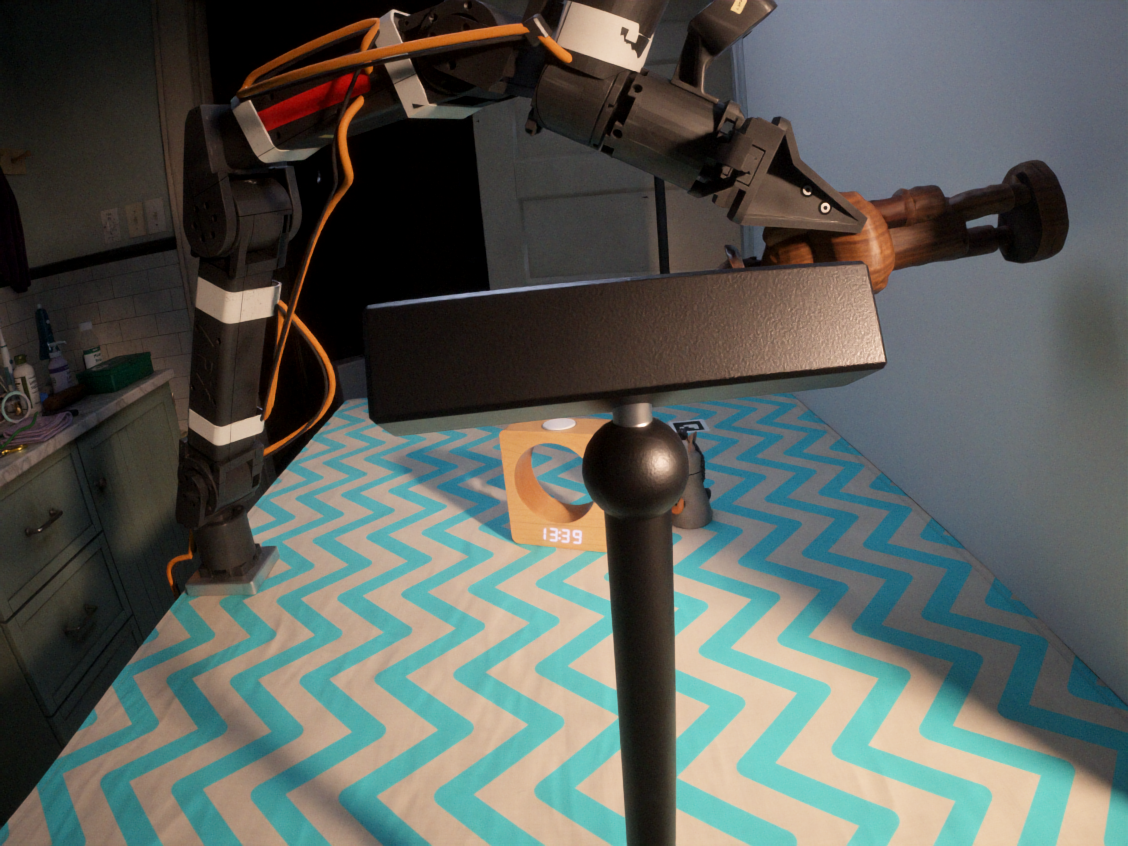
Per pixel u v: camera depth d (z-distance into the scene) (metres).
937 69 0.569
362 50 0.403
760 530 0.713
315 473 0.976
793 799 0.381
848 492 0.775
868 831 0.347
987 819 0.333
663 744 0.204
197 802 0.396
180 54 1.883
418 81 0.407
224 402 0.584
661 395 0.165
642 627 0.189
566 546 0.713
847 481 0.803
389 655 0.560
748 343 0.162
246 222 0.505
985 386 0.575
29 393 1.485
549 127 0.402
